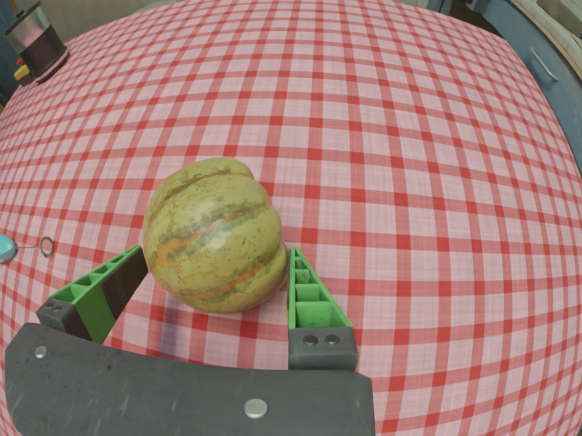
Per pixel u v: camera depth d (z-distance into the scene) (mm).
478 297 186
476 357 168
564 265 185
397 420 156
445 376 166
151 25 363
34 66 299
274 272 138
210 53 303
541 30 269
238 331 188
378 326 185
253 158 238
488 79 284
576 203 210
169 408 51
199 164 144
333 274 200
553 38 242
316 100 261
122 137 259
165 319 192
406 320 185
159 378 60
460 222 210
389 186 224
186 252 121
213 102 267
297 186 227
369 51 295
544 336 163
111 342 184
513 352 164
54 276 205
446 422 150
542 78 342
